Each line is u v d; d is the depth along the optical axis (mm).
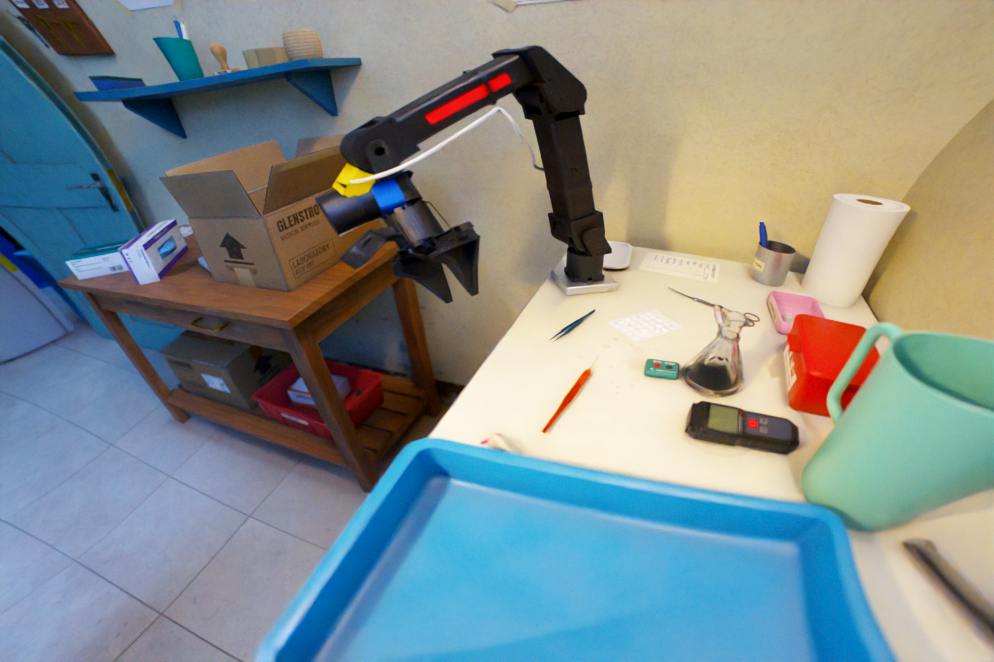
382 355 1582
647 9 615
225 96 1009
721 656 279
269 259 823
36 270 2165
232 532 1195
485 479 433
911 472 285
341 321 995
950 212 557
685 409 521
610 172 871
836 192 711
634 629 306
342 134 962
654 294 756
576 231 673
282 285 865
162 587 1028
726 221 851
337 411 1045
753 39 598
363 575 357
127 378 1874
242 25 855
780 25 579
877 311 706
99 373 1923
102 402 1728
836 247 648
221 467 1415
